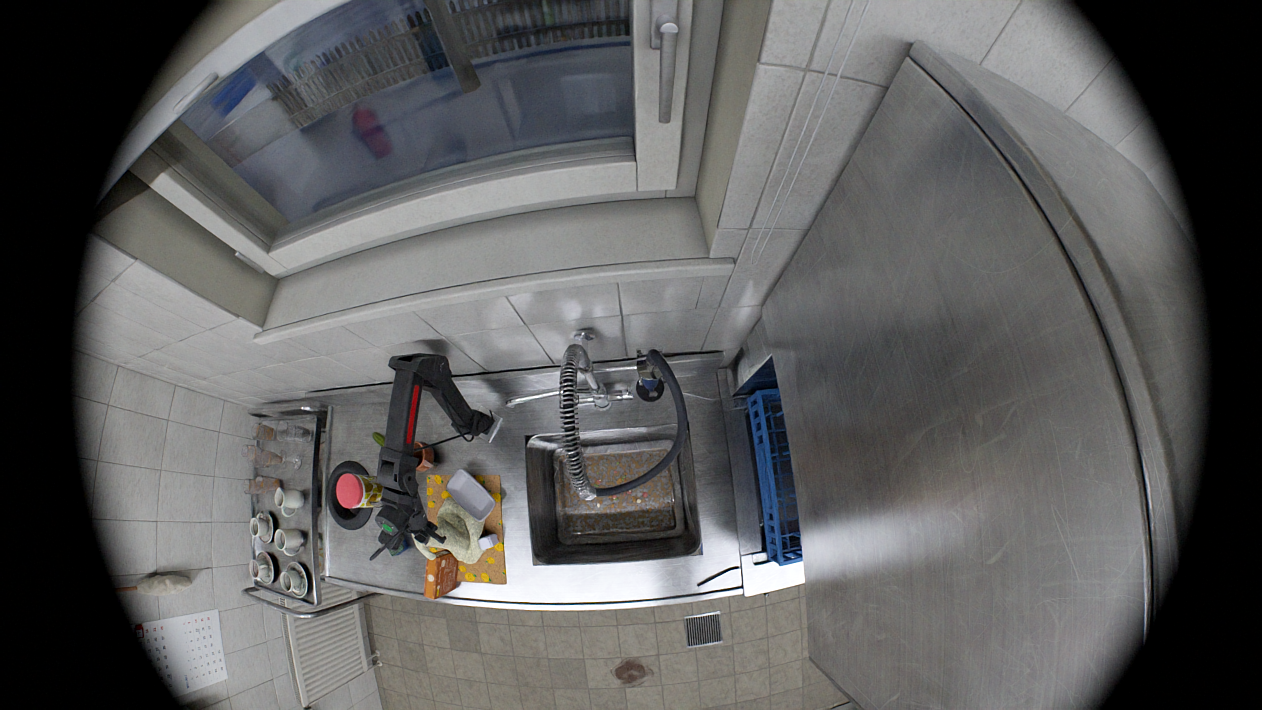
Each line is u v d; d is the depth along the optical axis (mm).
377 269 547
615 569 895
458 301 543
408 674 1392
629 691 1429
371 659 1393
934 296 237
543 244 549
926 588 236
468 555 879
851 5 149
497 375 930
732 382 1019
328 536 887
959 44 167
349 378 867
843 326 395
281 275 549
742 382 920
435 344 733
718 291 648
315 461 973
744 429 1027
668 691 1427
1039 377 142
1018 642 123
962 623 182
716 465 987
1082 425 109
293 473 962
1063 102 172
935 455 247
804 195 404
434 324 644
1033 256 135
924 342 257
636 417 1034
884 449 325
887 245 288
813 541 493
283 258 479
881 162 265
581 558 960
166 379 607
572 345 590
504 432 1020
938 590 220
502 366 919
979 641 158
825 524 457
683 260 536
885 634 283
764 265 570
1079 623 84
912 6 150
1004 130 128
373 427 1019
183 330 413
